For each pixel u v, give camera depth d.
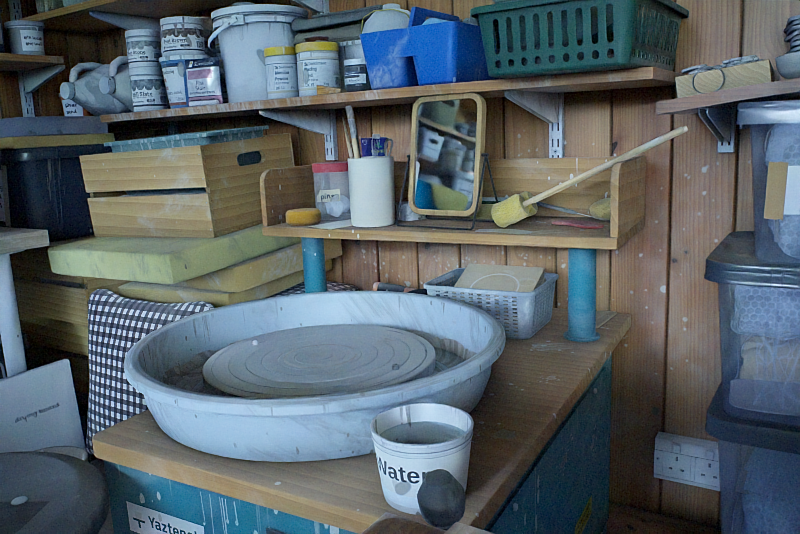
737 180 1.230
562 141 1.379
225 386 0.859
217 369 0.924
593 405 1.158
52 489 0.761
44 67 1.989
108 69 1.864
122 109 1.894
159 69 1.680
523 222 1.245
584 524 1.148
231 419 0.739
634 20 0.963
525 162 1.310
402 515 0.642
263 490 0.708
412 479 0.629
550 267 1.454
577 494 1.093
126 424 0.880
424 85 1.250
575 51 1.006
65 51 2.040
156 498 0.817
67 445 1.522
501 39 1.063
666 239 1.314
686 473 1.340
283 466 0.749
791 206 0.922
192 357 1.061
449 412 0.701
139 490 0.830
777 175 0.922
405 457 0.624
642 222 1.214
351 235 1.259
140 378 0.800
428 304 1.125
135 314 1.457
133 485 0.834
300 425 0.729
